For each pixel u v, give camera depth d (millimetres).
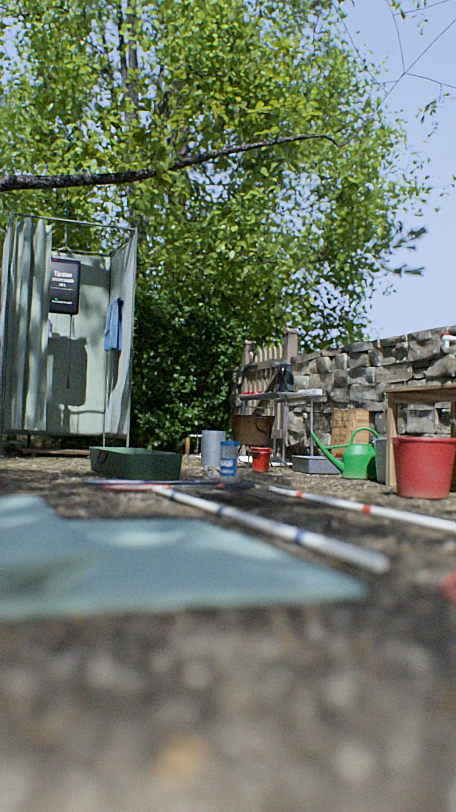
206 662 815
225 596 1069
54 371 6490
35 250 5476
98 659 788
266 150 9994
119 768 544
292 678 749
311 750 596
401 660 847
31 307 5561
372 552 1591
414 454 3002
